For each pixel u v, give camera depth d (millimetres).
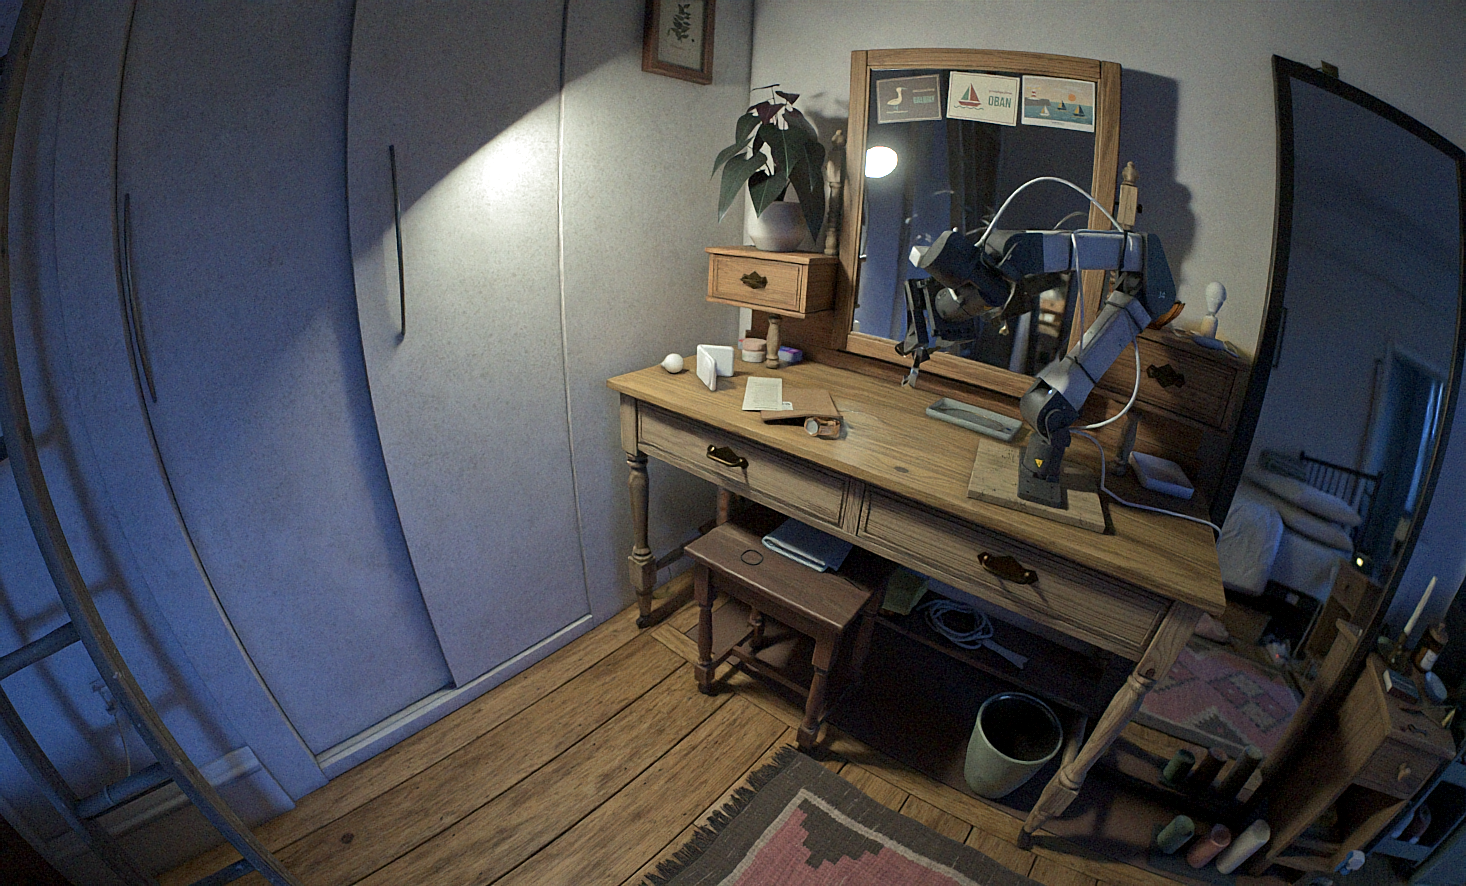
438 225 837
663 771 1084
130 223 409
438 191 812
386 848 788
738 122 1072
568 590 1389
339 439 838
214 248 550
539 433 1174
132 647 507
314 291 721
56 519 298
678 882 835
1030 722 1028
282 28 474
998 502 747
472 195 866
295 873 654
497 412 1072
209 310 577
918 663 1401
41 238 258
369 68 614
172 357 542
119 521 478
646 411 1181
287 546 793
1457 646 428
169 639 575
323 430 808
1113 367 785
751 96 1290
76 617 300
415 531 990
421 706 1102
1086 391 710
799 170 1112
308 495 811
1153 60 657
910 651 1445
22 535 308
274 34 469
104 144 297
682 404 1069
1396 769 316
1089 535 675
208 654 640
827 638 962
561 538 1318
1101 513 702
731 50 1182
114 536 475
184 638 597
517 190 933
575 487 1301
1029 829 842
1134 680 650
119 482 472
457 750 1065
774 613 1044
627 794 1021
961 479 823
